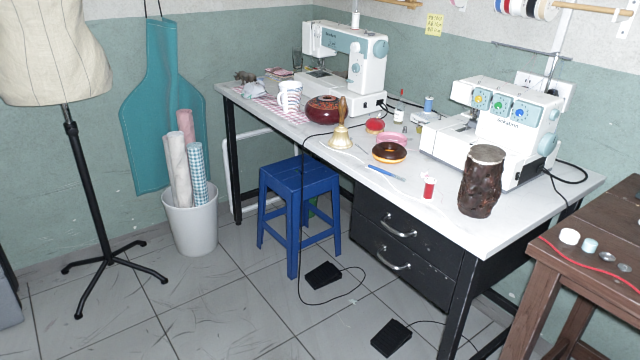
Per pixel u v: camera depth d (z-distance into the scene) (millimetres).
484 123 1150
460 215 1004
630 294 733
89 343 1548
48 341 1550
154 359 1497
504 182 1077
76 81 1332
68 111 1453
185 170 1772
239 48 1939
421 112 1516
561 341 1357
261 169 1829
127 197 1920
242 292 1793
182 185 1795
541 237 864
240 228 2187
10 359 1479
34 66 1258
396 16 1663
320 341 1585
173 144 1695
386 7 1692
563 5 1094
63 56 1291
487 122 1141
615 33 1086
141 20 1641
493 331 1647
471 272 971
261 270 1915
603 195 1026
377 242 1241
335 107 1421
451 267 1023
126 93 1724
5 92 1279
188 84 1838
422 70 1633
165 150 1783
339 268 1941
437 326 1663
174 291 1787
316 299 1770
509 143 1105
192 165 1795
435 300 1105
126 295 1760
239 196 2126
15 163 1590
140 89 1736
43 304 1703
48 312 1668
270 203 2396
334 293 1803
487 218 996
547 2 1094
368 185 1150
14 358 1483
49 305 1700
